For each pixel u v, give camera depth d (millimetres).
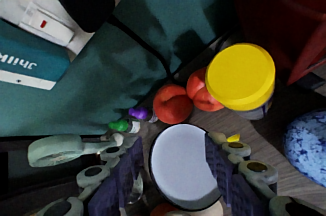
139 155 117
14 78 208
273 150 283
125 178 89
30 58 163
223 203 315
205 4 284
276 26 153
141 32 276
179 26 301
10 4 153
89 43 251
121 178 83
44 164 332
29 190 1055
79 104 365
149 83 415
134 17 248
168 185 235
